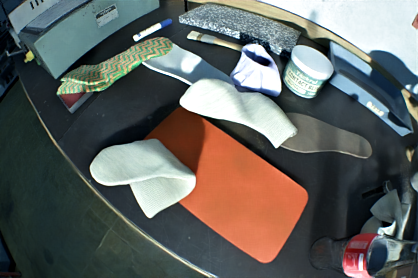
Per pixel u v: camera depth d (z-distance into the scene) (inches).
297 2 15.59
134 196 8.56
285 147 10.15
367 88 13.68
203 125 10.64
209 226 7.91
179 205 8.49
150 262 33.23
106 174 8.70
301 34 17.89
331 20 14.77
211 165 9.45
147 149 8.91
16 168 40.07
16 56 18.84
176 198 8.25
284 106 11.81
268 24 16.73
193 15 16.99
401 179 8.97
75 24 11.06
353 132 11.06
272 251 7.27
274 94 12.00
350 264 3.97
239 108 10.74
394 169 9.47
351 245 4.51
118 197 8.46
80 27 11.78
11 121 50.72
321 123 11.08
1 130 47.82
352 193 8.74
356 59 14.45
